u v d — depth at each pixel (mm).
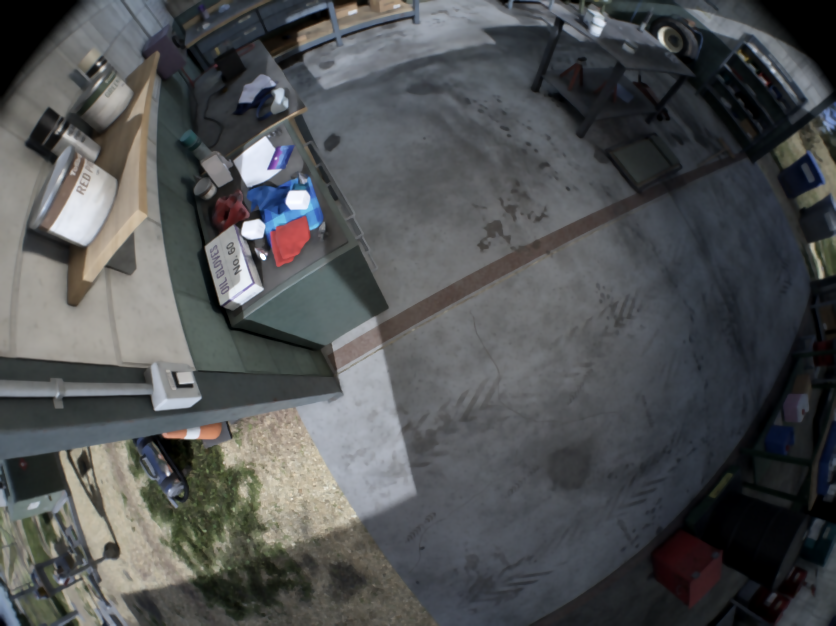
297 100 968
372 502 1645
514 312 1701
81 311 276
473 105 1804
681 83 1134
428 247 1731
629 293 1701
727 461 1606
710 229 1731
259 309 797
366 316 1494
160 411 407
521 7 1948
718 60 1111
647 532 1595
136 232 474
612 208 1740
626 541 1596
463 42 1872
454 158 1770
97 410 265
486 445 1658
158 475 1410
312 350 1548
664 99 1425
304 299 926
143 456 1400
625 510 1613
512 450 1654
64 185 145
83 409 238
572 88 1594
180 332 559
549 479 1639
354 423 1675
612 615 1548
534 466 1646
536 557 1607
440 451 1660
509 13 1929
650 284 1704
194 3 764
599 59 1871
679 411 1647
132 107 269
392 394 1682
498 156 1769
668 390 1658
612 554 1592
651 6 1238
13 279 122
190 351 576
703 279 1703
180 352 534
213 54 806
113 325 354
